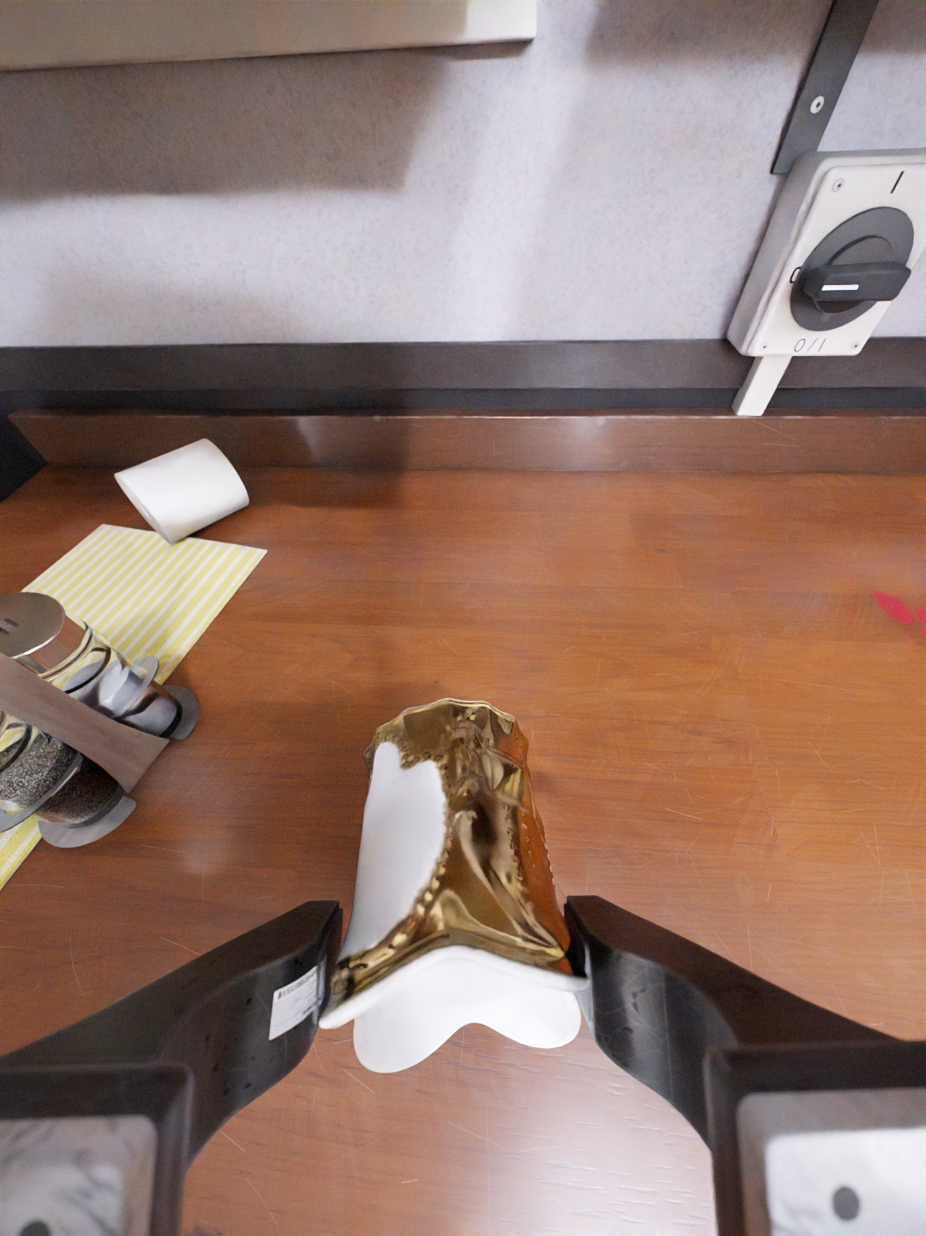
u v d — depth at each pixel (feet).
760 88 0.869
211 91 0.920
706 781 0.829
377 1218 0.519
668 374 1.283
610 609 1.108
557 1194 0.526
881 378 1.254
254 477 1.549
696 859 0.747
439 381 1.343
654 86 0.876
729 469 1.465
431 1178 0.537
